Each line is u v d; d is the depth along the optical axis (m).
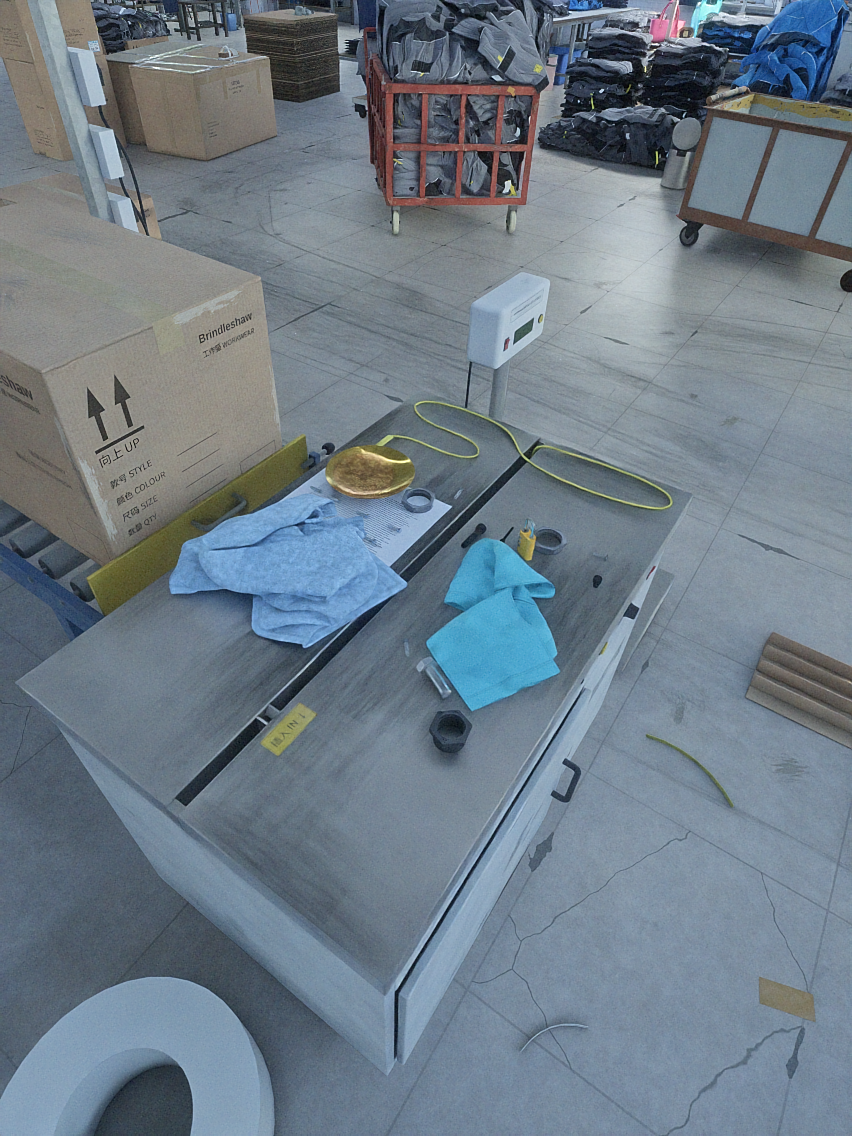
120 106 5.373
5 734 1.604
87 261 1.083
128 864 1.398
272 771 0.747
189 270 1.077
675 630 1.919
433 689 0.834
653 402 2.833
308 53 6.833
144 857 1.410
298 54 6.708
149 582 1.153
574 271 3.863
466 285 3.658
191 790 0.745
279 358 2.990
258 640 0.879
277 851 0.684
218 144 5.298
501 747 0.779
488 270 3.826
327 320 3.284
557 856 1.443
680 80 5.604
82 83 1.282
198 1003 1.082
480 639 0.864
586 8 8.180
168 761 0.751
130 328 0.927
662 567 2.106
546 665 0.859
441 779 0.747
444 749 0.765
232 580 0.906
